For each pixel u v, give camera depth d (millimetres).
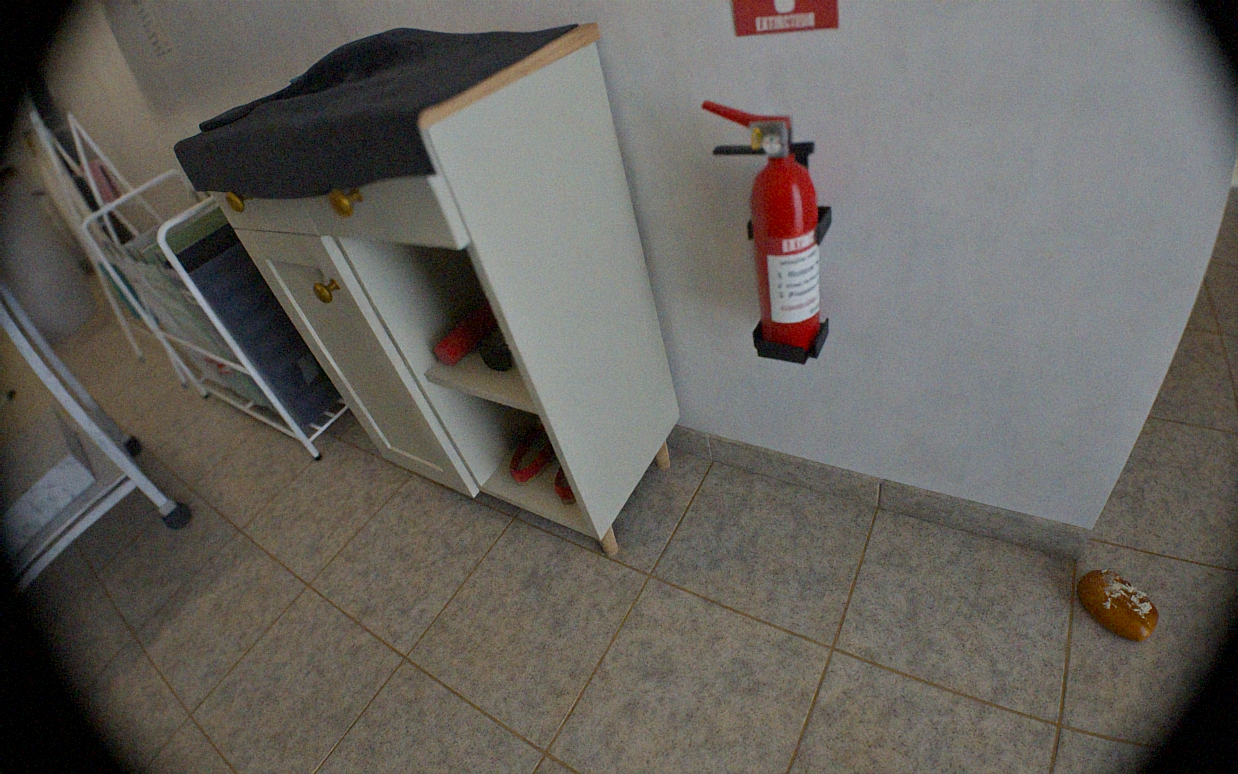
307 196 677
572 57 713
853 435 976
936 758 714
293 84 759
